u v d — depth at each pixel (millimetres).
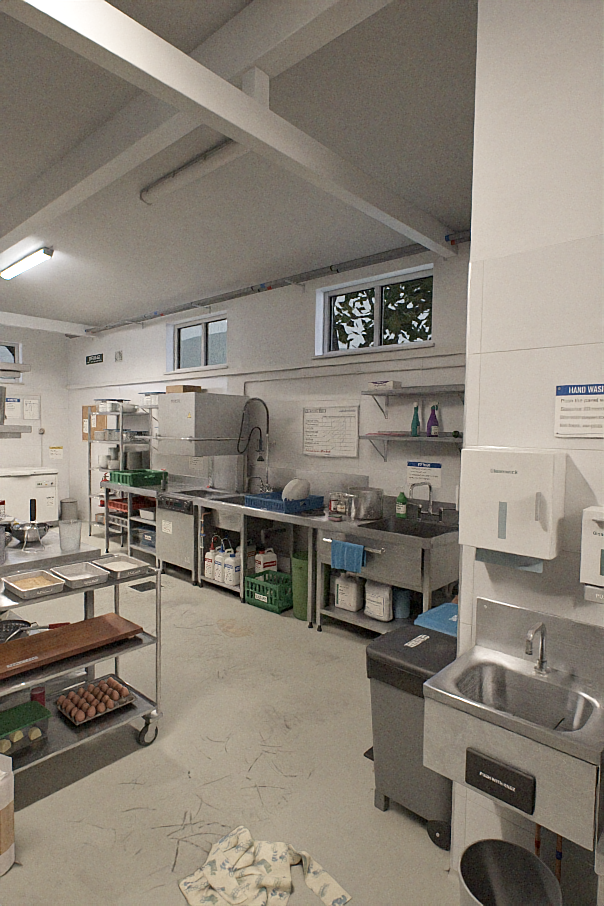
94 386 7670
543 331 1520
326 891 1699
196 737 2534
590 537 1358
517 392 1576
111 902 1654
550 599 1529
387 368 4220
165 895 1681
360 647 3600
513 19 1557
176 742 2492
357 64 2487
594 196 1424
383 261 4095
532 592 1563
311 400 4795
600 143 1410
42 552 2672
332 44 2401
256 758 2381
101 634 2406
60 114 2969
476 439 1670
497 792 1268
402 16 2216
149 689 2988
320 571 3837
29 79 2589
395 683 1960
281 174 3414
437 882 1744
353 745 2489
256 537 5371
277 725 2646
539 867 1487
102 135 3153
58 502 8354
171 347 6476
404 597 3676
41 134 3181
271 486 5162
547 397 1518
